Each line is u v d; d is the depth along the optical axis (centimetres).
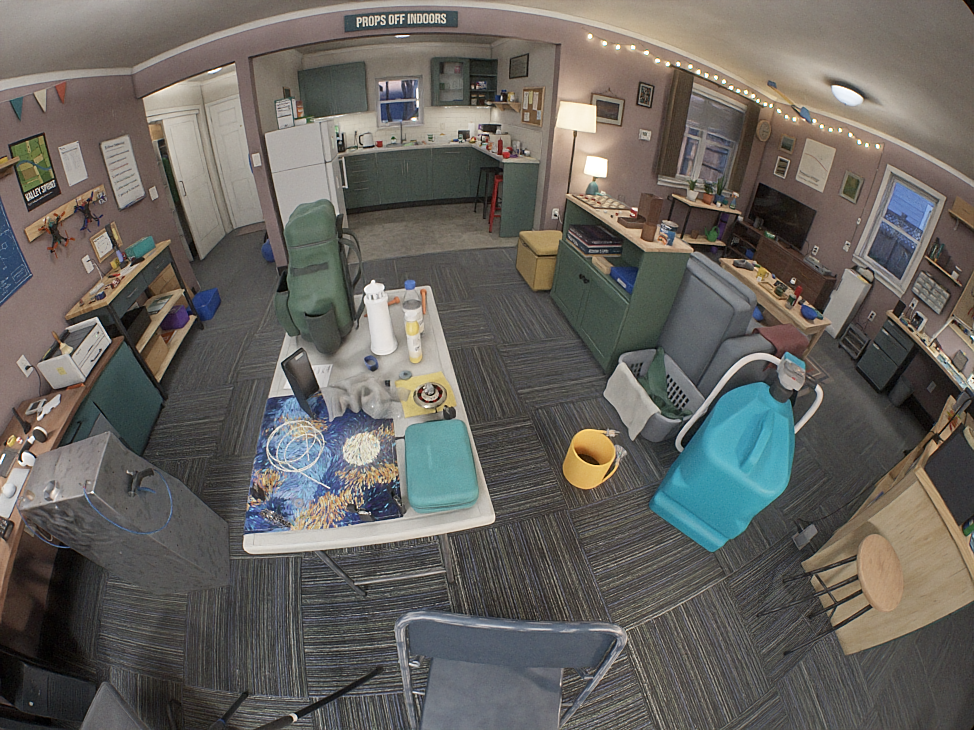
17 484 54.0
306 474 78.1
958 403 66.7
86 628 71.3
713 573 117.9
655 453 169.2
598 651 52.5
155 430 168.0
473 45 357.9
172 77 155.3
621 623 108.0
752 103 256.8
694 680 84.7
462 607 116.1
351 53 332.9
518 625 49.6
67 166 102.2
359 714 81.7
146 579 87.9
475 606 116.4
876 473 138.5
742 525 107.7
